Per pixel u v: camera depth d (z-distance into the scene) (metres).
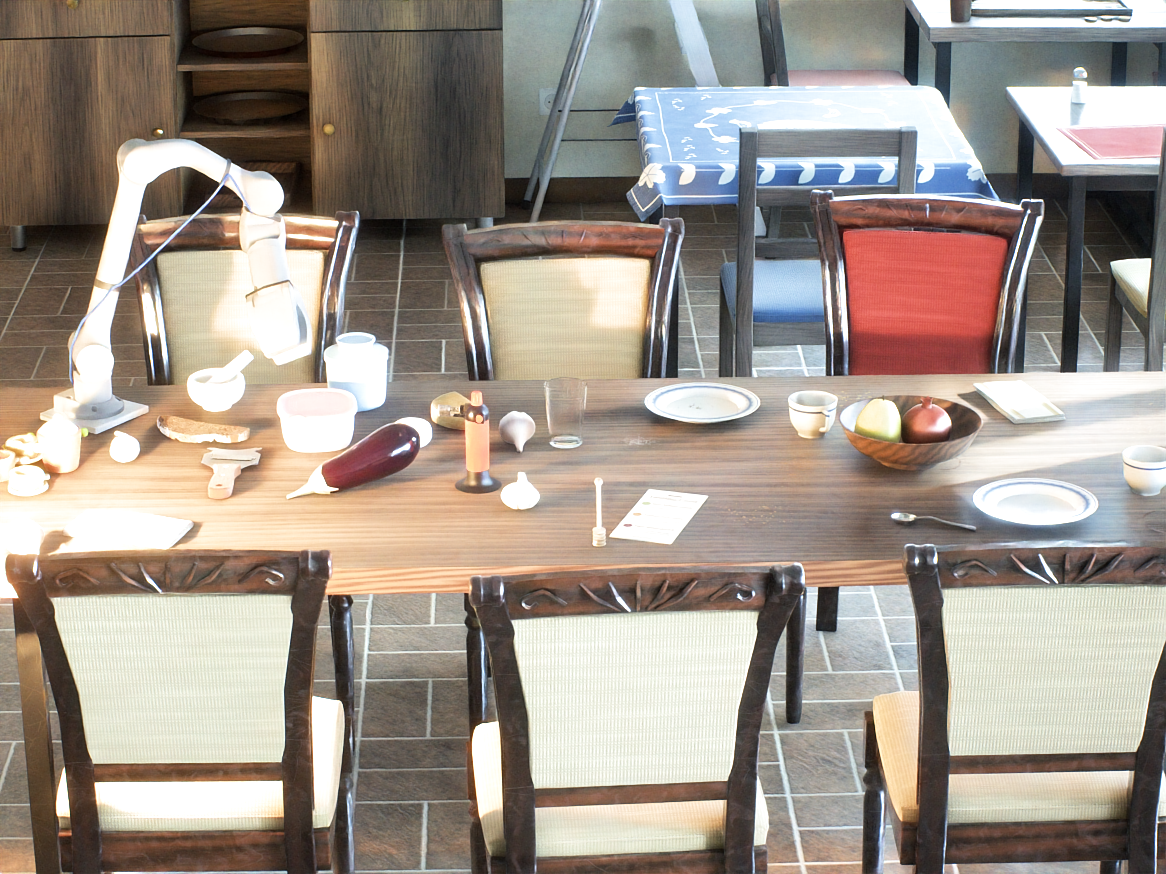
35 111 8.608
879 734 4.725
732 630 4.211
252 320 5.114
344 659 5.614
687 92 7.457
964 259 5.891
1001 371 5.906
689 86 9.153
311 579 4.226
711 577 4.157
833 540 4.689
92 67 8.568
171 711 4.365
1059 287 8.433
